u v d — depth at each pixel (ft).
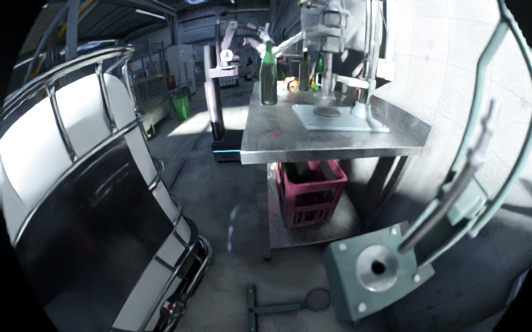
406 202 1.880
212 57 4.029
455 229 0.374
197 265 2.402
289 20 8.720
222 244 3.232
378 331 1.328
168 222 1.611
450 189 0.256
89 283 0.396
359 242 0.696
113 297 0.593
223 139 5.674
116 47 0.623
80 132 0.583
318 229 2.845
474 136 0.735
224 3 21.648
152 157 1.796
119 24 13.137
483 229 0.496
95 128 0.725
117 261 0.818
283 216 2.810
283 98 2.864
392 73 1.892
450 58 0.799
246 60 30.058
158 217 1.451
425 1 0.683
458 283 0.547
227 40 3.443
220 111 5.318
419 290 1.128
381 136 1.629
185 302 1.956
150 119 7.531
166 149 6.719
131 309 0.800
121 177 0.984
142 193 1.232
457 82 0.824
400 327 1.053
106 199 0.817
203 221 3.717
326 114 1.826
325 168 4.437
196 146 6.907
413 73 1.497
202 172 5.373
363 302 0.430
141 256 1.142
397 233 0.697
